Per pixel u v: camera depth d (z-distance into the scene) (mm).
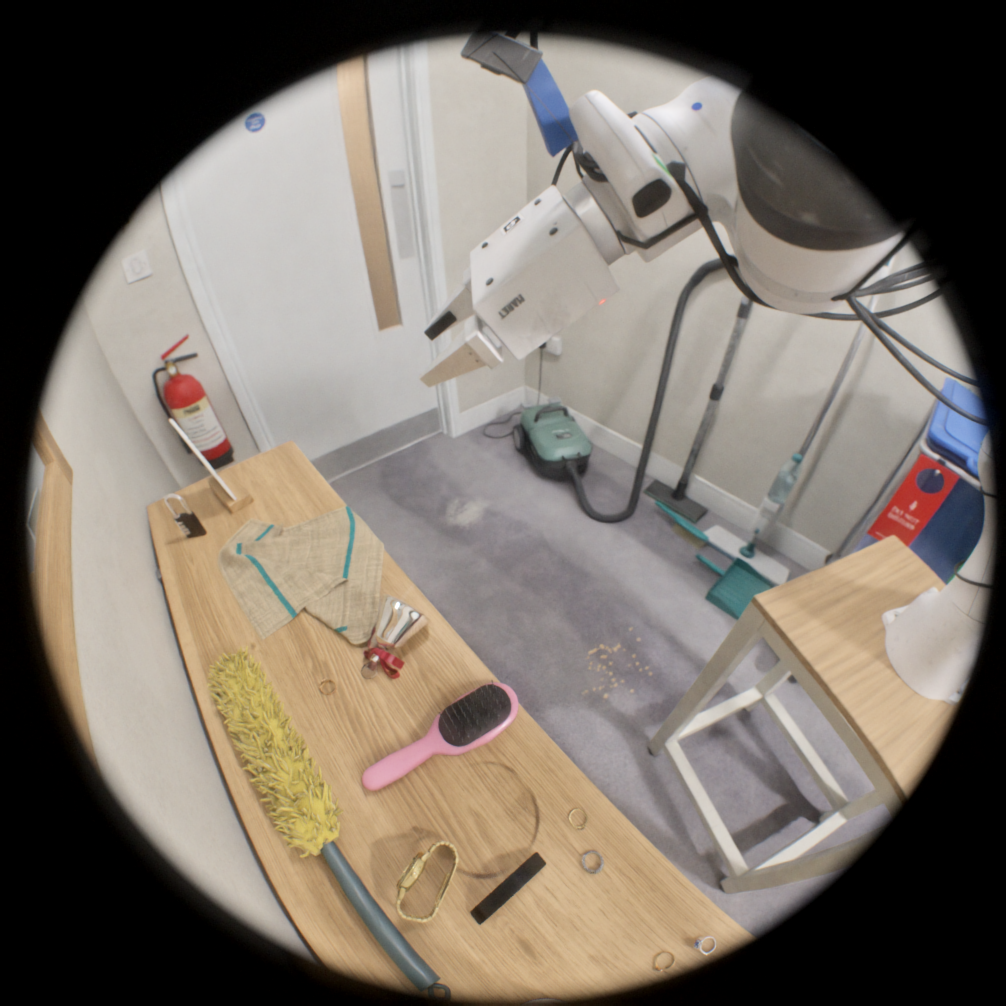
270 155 1203
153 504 805
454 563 1717
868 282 1069
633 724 1255
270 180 1253
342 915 361
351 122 2441
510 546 1780
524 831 423
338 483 2094
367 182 2657
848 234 152
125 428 1037
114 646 412
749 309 1361
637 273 1652
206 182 1123
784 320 1321
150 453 1248
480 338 287
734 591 1593
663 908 365
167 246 1109
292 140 1217
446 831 423
